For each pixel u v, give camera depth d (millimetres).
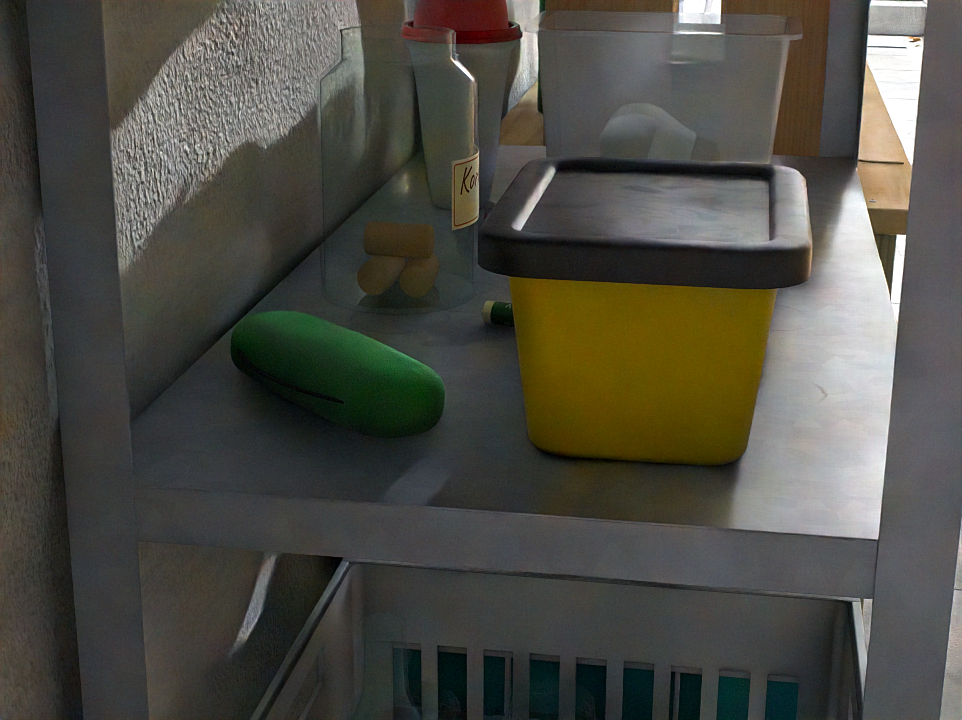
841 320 1050
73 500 790
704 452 801
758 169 921
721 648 1181
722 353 777
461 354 978
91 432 777
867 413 884
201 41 991
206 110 1002
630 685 1343
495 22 1290
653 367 786
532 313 787
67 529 828
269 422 866
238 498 776
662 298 771
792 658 1174
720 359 779
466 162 1044
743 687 1326
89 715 827
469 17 1278
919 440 709
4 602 762
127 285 874
